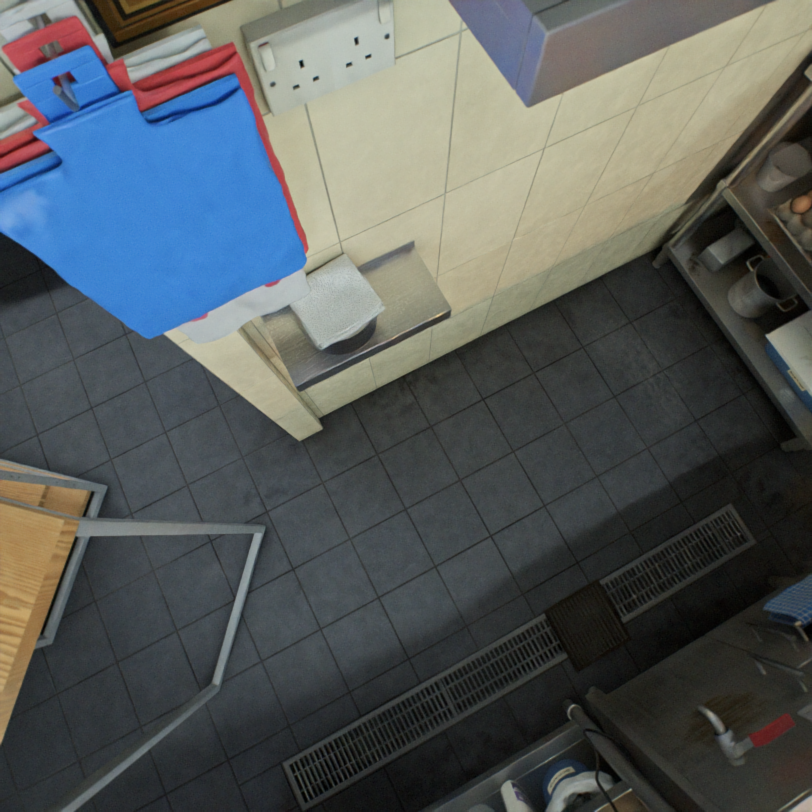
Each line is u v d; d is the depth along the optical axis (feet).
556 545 5.309
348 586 5.230
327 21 1.533
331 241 2.753
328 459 5.545
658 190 4.425
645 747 3.429
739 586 5.193
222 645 5.020
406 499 5.437
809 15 2.990
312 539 5.344
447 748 4.864
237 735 4.904
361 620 5.150
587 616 5.127
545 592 5.199
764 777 2.663
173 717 4.052
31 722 4.939
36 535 2.227
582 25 0.689
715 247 5.396
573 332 5.877
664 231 5.656
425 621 5.143
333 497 5.447
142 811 4.750
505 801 4.071
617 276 6.039
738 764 2.842
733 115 3.770
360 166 2.327
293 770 4.874
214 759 4.854
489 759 4.838
